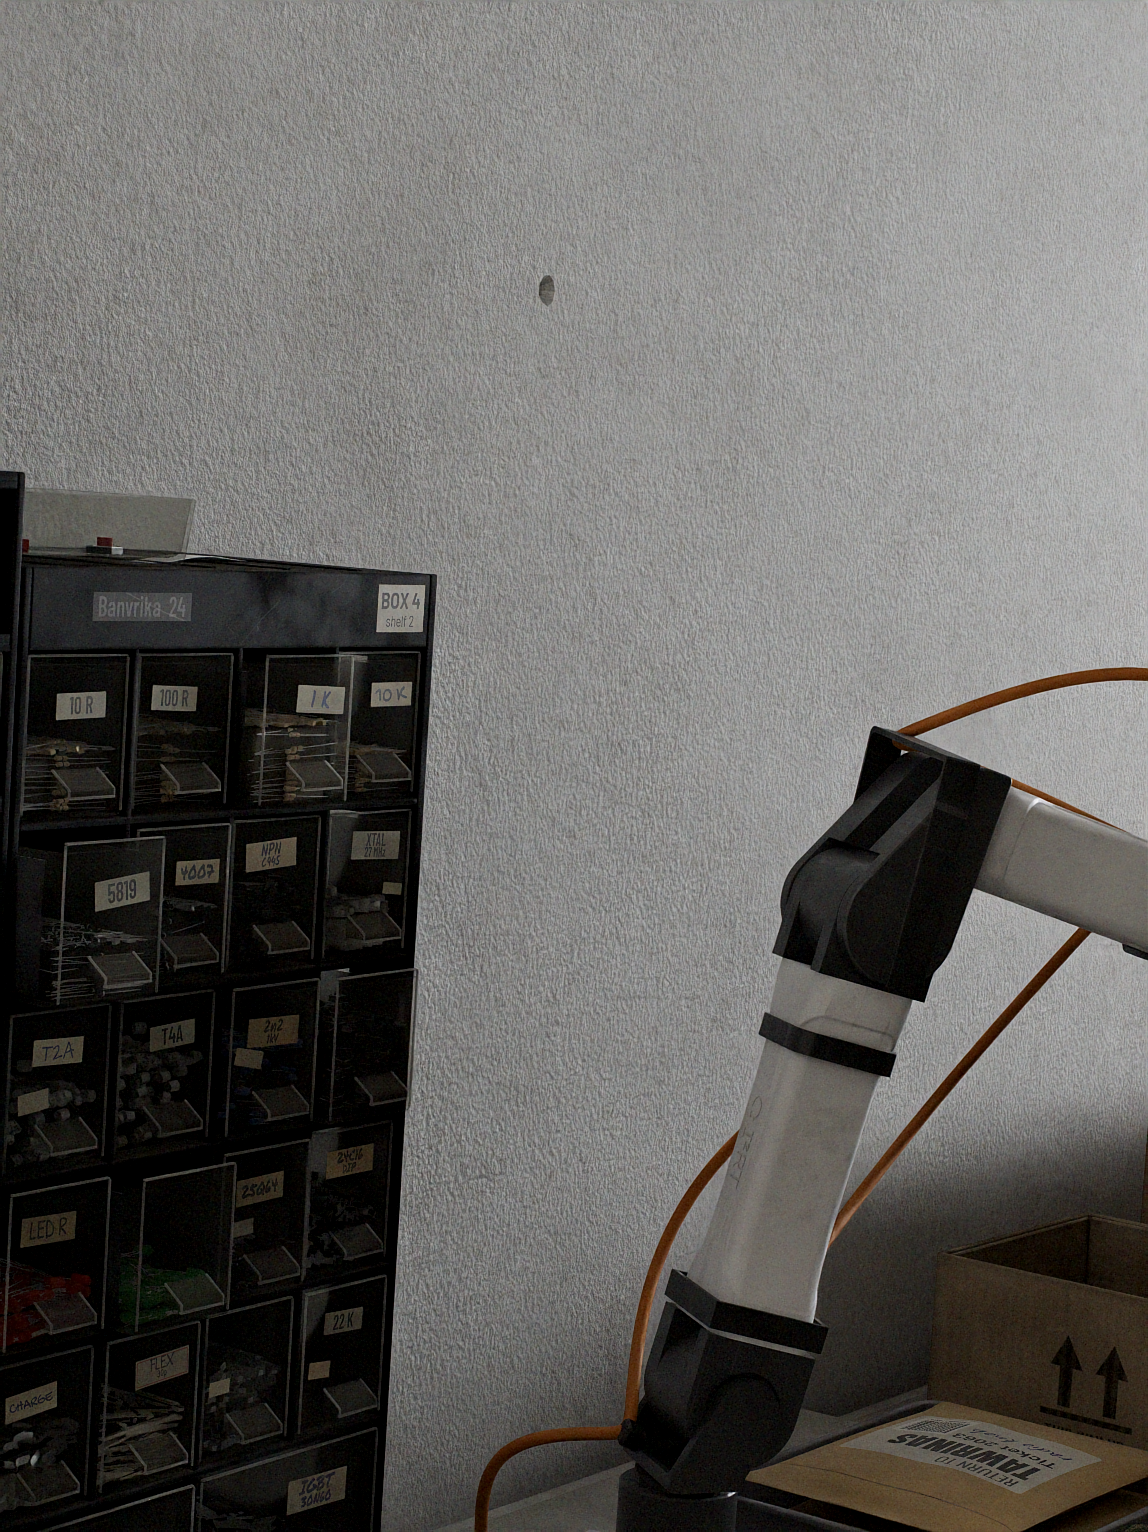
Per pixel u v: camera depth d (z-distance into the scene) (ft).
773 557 7.059
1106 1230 7.737
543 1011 6.559
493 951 6.407
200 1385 4.936
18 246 5.220
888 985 5.642
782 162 6.932
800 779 7.237
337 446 5.885
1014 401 7.826
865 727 7.434
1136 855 5.845
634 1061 6.833
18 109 5.190
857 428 7.277
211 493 5.635
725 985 7.080
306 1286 5.108
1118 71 8.071
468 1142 6.405
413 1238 6.297
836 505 7.240
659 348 6.645
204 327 5.579
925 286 7.447
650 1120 6.903
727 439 6.873
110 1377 5.038
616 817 6.692
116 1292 4.763
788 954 5.809
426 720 5.203
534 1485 6.701
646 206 6.559
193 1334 4.936
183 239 5.517
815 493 7.166
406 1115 6.241
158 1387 4.981
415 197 5.987
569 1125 6.670
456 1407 6.462
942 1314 7.278
